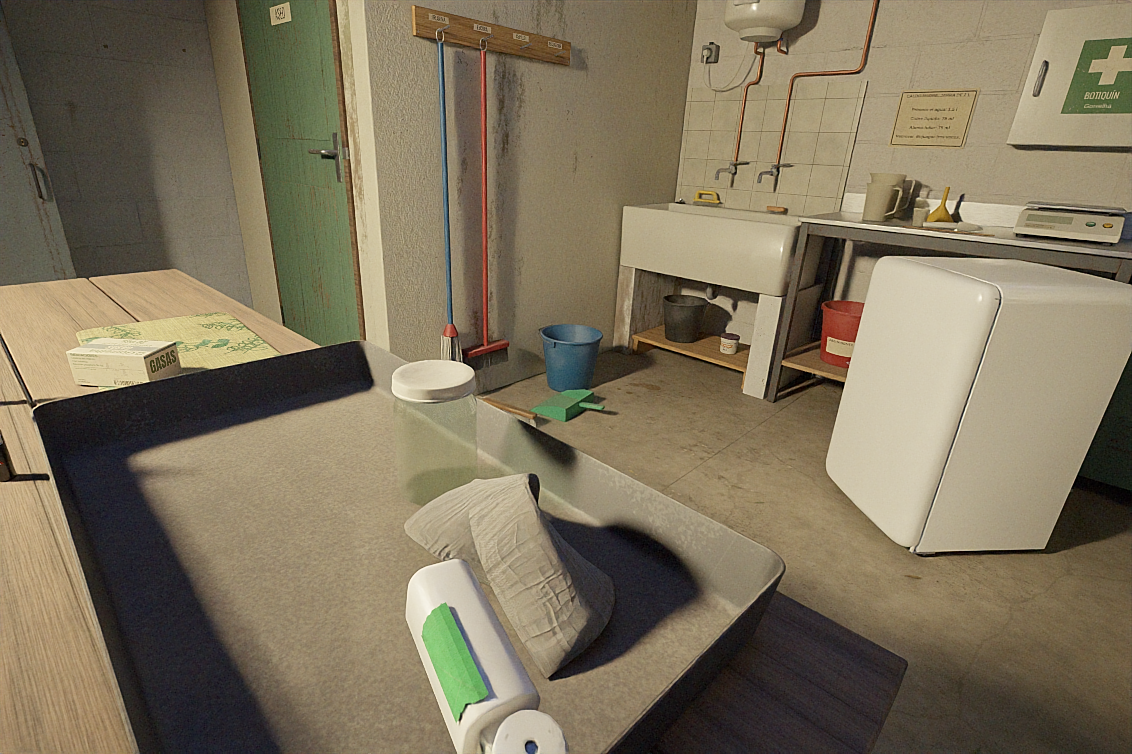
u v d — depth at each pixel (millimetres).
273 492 524
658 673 359
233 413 664
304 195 2458
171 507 497
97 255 2672
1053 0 2169
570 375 2740
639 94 2955
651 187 3258
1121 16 1975
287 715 323
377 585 420
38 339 882
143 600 397
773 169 2958
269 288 3004
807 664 374
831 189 2845
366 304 2325
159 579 417
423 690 341
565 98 2593
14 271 2116
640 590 427
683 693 308
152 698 327
